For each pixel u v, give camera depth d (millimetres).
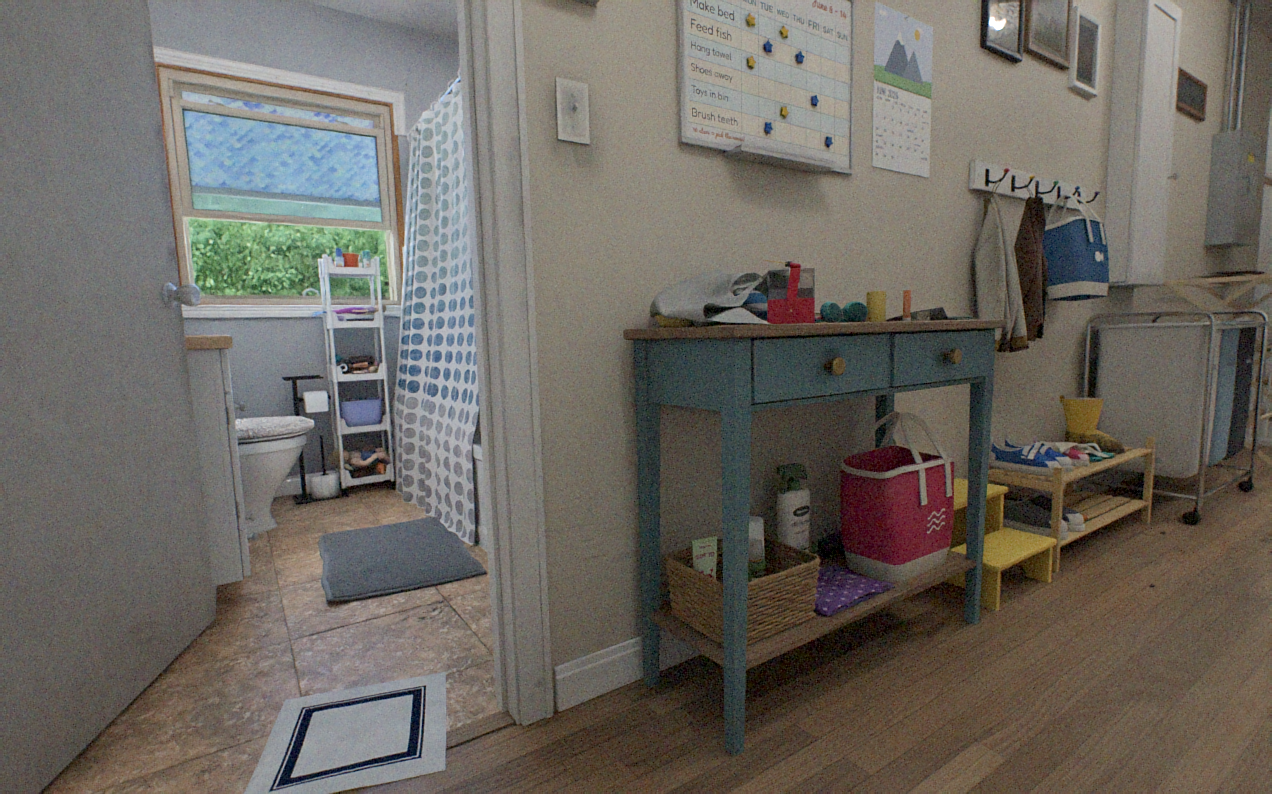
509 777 1058
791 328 1045
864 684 1303
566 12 1140
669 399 1173
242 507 1730
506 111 1077
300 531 2475
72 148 1201
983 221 1995
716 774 1051
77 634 1145
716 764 1075
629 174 1244
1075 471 1950
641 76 1242
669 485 1365
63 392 1141
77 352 1185
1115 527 2243
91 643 1181
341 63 3063
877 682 1309
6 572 991
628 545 1315
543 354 1168
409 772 1074
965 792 994
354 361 3098
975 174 1932
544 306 1162
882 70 1661
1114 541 2101
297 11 2942
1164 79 2534
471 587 1870
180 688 1363
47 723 1061
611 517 1285
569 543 1233
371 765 1089
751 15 1369
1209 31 3070
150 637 1374
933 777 1029
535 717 1205
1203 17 3007
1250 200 3285
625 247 1252
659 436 1258
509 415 1125
